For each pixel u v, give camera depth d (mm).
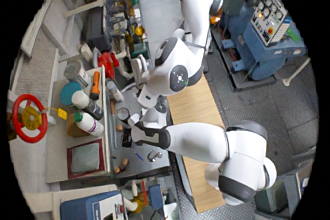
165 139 459
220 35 2434
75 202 255
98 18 1146
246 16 1760
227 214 1574
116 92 1025
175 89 399
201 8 466
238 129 381
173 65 380
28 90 617
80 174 647
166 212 1337
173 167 1794
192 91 1186
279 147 1780
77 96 571
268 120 1915
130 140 1005
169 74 378
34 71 673
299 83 2082
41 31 743
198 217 1588
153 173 1785
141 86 496
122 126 1080
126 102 1145
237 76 2004
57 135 732
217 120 1092
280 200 1288
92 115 673
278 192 1318
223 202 903
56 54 893
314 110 1907
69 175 647
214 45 2389
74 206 251
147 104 511
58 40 877
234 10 1716
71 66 732
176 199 1609
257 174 330
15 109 281
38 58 712
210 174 883
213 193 926
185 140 419
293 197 906
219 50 2348
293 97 2006
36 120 357
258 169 332
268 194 1329
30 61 644
